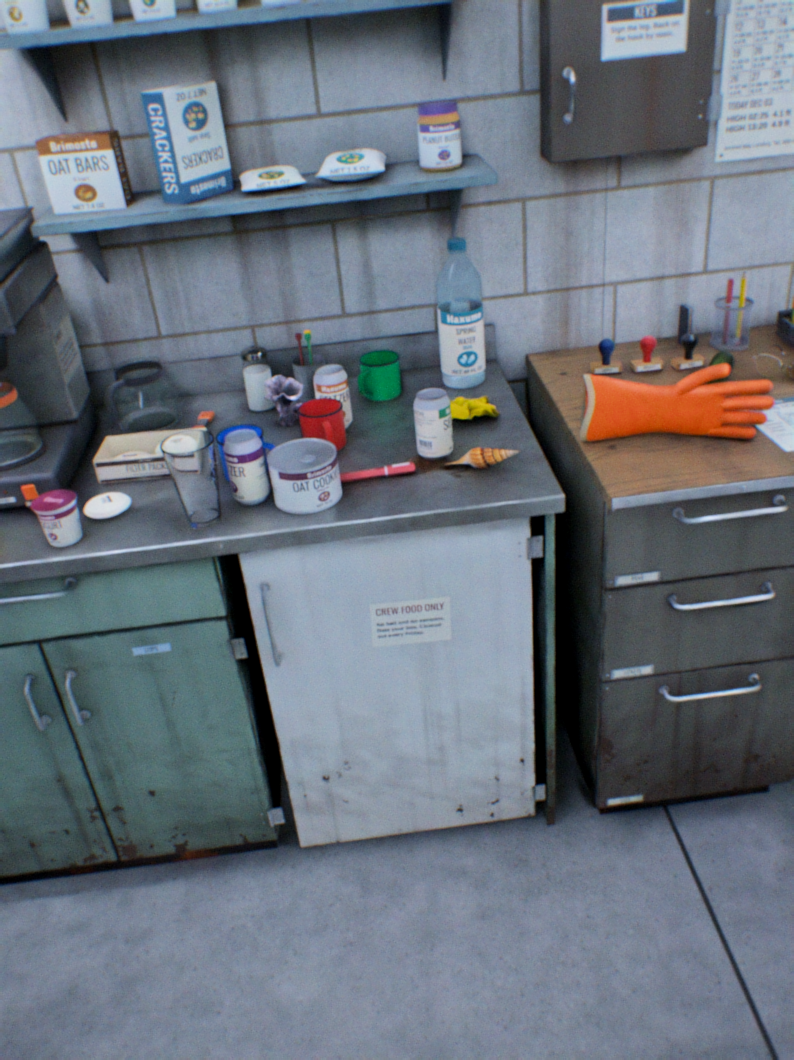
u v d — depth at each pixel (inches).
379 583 66.14
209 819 76.27
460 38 70.24
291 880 79.12
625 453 65.70
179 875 80.61
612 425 66.14
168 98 64.15
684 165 76.58
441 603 67.54
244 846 81.59
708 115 71.32
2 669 66.57
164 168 67.06
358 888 77.83
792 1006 66.11
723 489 61.41
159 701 69.41
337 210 75.86
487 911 74.86
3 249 61.66
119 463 68.09
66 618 64.83
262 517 62.60
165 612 65.34
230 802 75.49
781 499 63.40
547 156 72.79
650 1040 64.97
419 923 74.49
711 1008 66.51
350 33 69.38
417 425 66.19
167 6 63.05
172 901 78.40
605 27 67.67
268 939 74.49
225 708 70.35
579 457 68.18
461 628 68.91
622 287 81.45
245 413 77.75
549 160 72.31
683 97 70.64
